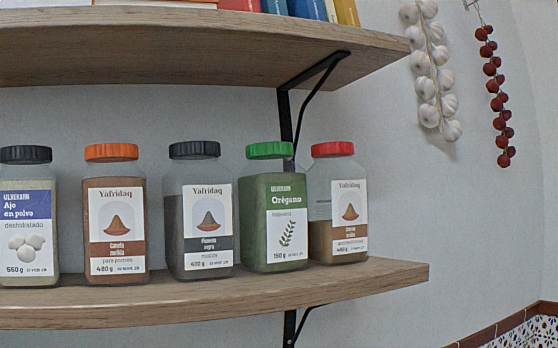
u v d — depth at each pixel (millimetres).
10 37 497
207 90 734
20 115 713
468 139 772
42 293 522
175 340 701
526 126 798
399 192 746
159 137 723
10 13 469
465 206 758
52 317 448
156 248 710
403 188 748
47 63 602
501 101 719
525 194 781
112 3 499
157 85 730
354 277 476
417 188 750
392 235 739
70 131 716
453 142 767
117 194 558
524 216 776
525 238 772
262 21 487
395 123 757
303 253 570
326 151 601
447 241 748
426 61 699
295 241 569
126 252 554
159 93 729
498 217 766
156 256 709
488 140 778
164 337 700
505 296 754
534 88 802
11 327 445
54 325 448
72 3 732
